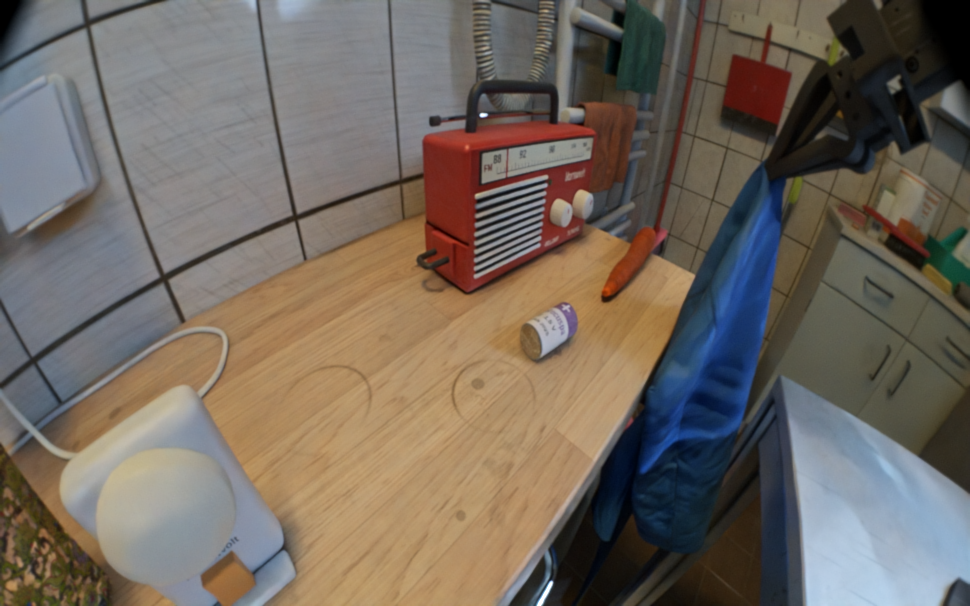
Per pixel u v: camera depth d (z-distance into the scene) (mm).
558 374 248
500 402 228
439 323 288
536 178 311
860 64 79
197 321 289
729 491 331
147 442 84
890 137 108
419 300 313
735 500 333
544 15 396
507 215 304
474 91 264
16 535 64
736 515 337
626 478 380
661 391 244
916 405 630
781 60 845
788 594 160
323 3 265
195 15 190
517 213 315
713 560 901
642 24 534
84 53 135
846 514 171
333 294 319
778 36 806
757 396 1137
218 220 283
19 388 166
